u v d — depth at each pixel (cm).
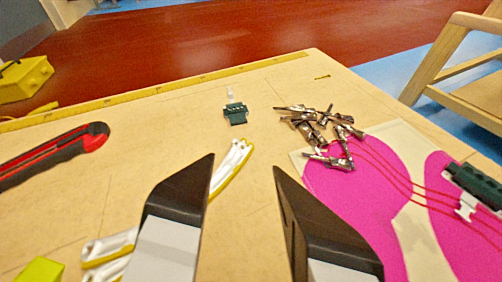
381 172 21.5
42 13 207.0
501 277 14.6
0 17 157.1
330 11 254.7
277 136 26.3
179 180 8.6
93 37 203.8
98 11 296.3
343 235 6.7
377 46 163.5
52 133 28.1
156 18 254.5
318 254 6.1
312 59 43.8
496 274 14.7
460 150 23.6
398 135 25.6
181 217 6.8
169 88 36.2
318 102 31.7
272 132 26.9
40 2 206.5
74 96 119.6
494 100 82.4
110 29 223.6
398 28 196.2
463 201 18.4
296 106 29.9
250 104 31.9
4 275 15.7
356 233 6.9
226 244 16.9
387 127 26.7
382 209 18.5
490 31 70.1
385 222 17.7
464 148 23.9
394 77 125.1
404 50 155.8
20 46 170.8
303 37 185.0
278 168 11.1
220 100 33.0
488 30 70.5
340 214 18.3
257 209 19.0
